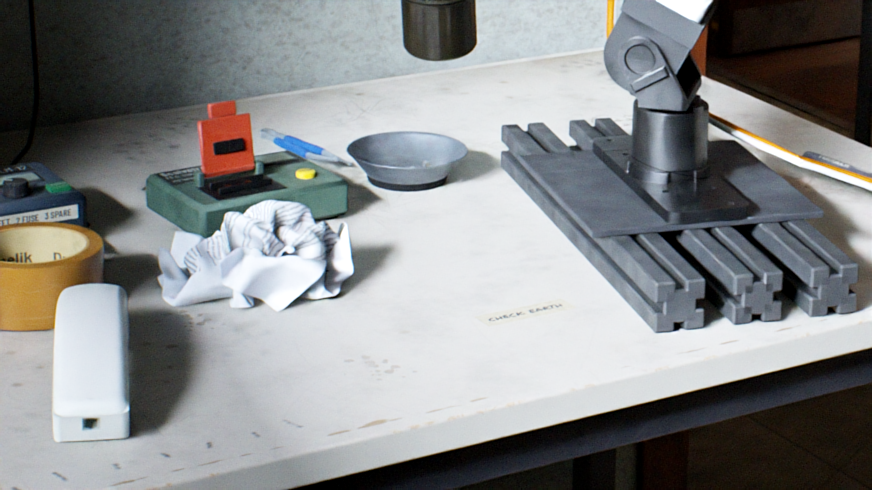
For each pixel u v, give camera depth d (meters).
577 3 2.631
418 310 1.898
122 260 1.968
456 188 2.175
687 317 1.878
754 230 2.013
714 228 1.988
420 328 1.864
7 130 2.287
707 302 1.944
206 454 1.637
